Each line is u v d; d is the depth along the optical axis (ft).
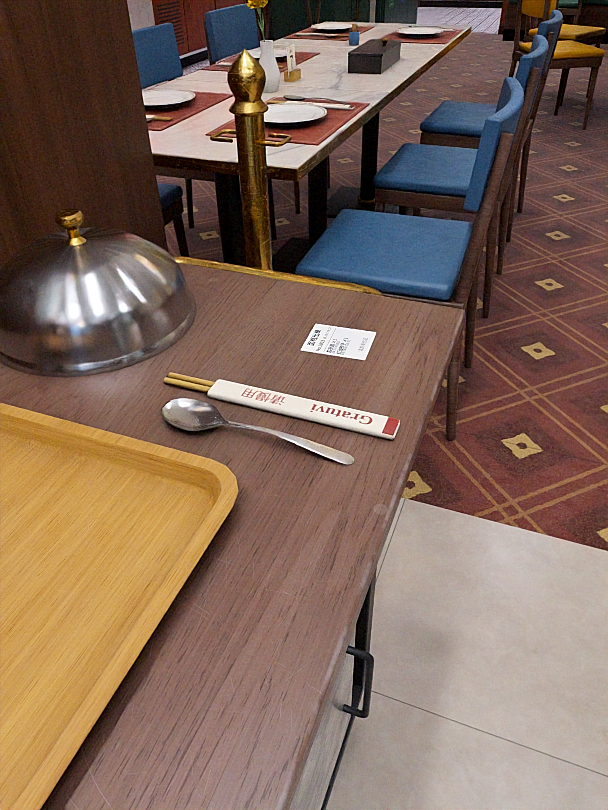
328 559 1.491
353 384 2.048
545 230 9.255
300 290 2.574
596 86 16.806
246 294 2.556
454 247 5.219
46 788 1.036
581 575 4.430
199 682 1.256
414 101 15.872
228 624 1.358
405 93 16.610
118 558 1.489
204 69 6.778
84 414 1.951
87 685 1.242
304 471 1.730
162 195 6.365
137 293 2.132
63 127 3.273
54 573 1.459
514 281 7.992
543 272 8.175
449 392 5.279
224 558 1.499
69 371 2.100
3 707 1.211
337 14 14.712
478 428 5.720
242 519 1.596
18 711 1.204
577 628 4.103
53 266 2.111
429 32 8.388
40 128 3.130
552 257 8.525
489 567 4.500
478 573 4.461
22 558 1.495
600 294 7.674
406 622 4.163
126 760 1.142
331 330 2.316
